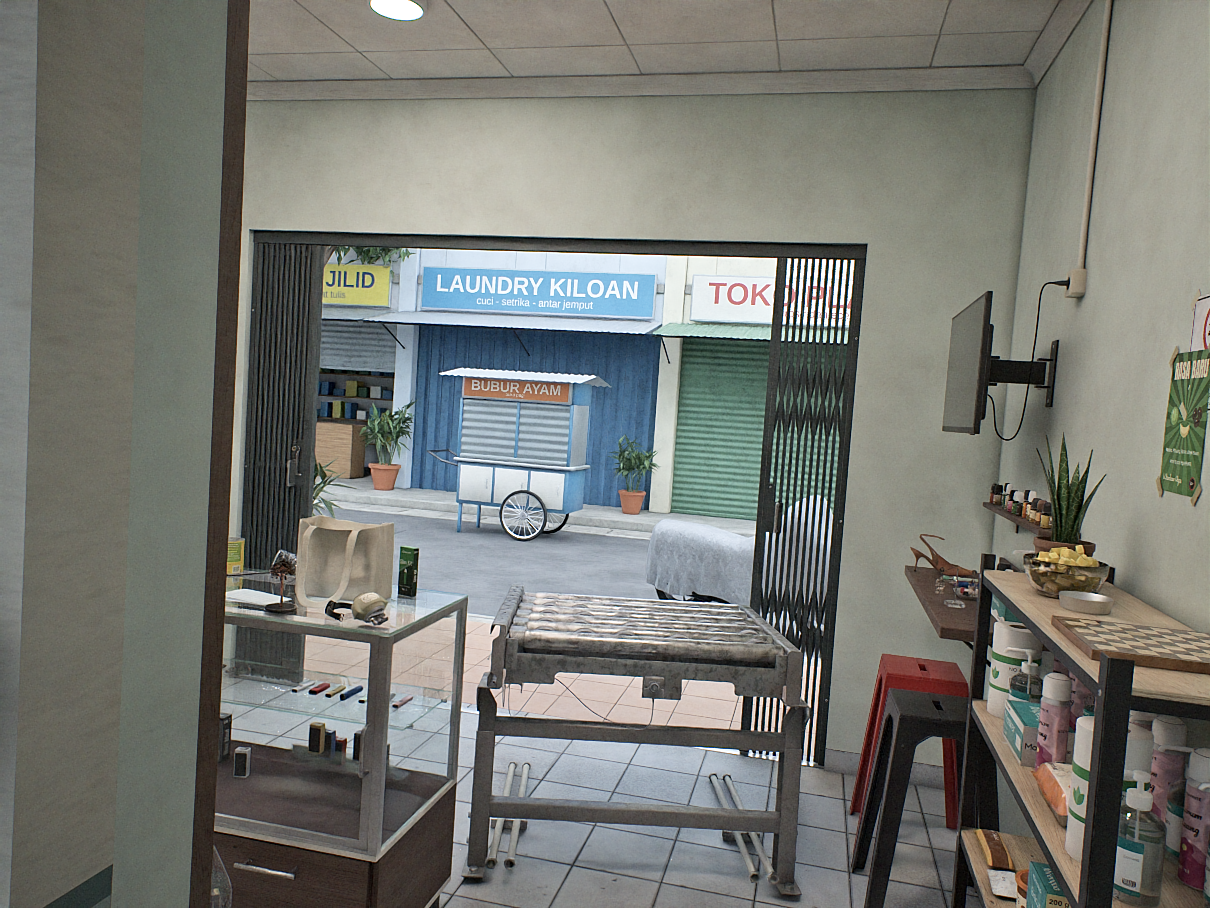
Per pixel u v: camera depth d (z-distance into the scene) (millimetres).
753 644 2895
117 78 533
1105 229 2540
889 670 3205
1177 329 1957
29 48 481
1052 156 3258
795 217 3880
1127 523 2164
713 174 3956
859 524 3868
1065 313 2889
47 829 527
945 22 3261
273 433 4576
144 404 573
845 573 3890
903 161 3768
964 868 2364
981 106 3690
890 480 3830
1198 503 1778
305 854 2246
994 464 3731
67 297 510
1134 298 2249
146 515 582
